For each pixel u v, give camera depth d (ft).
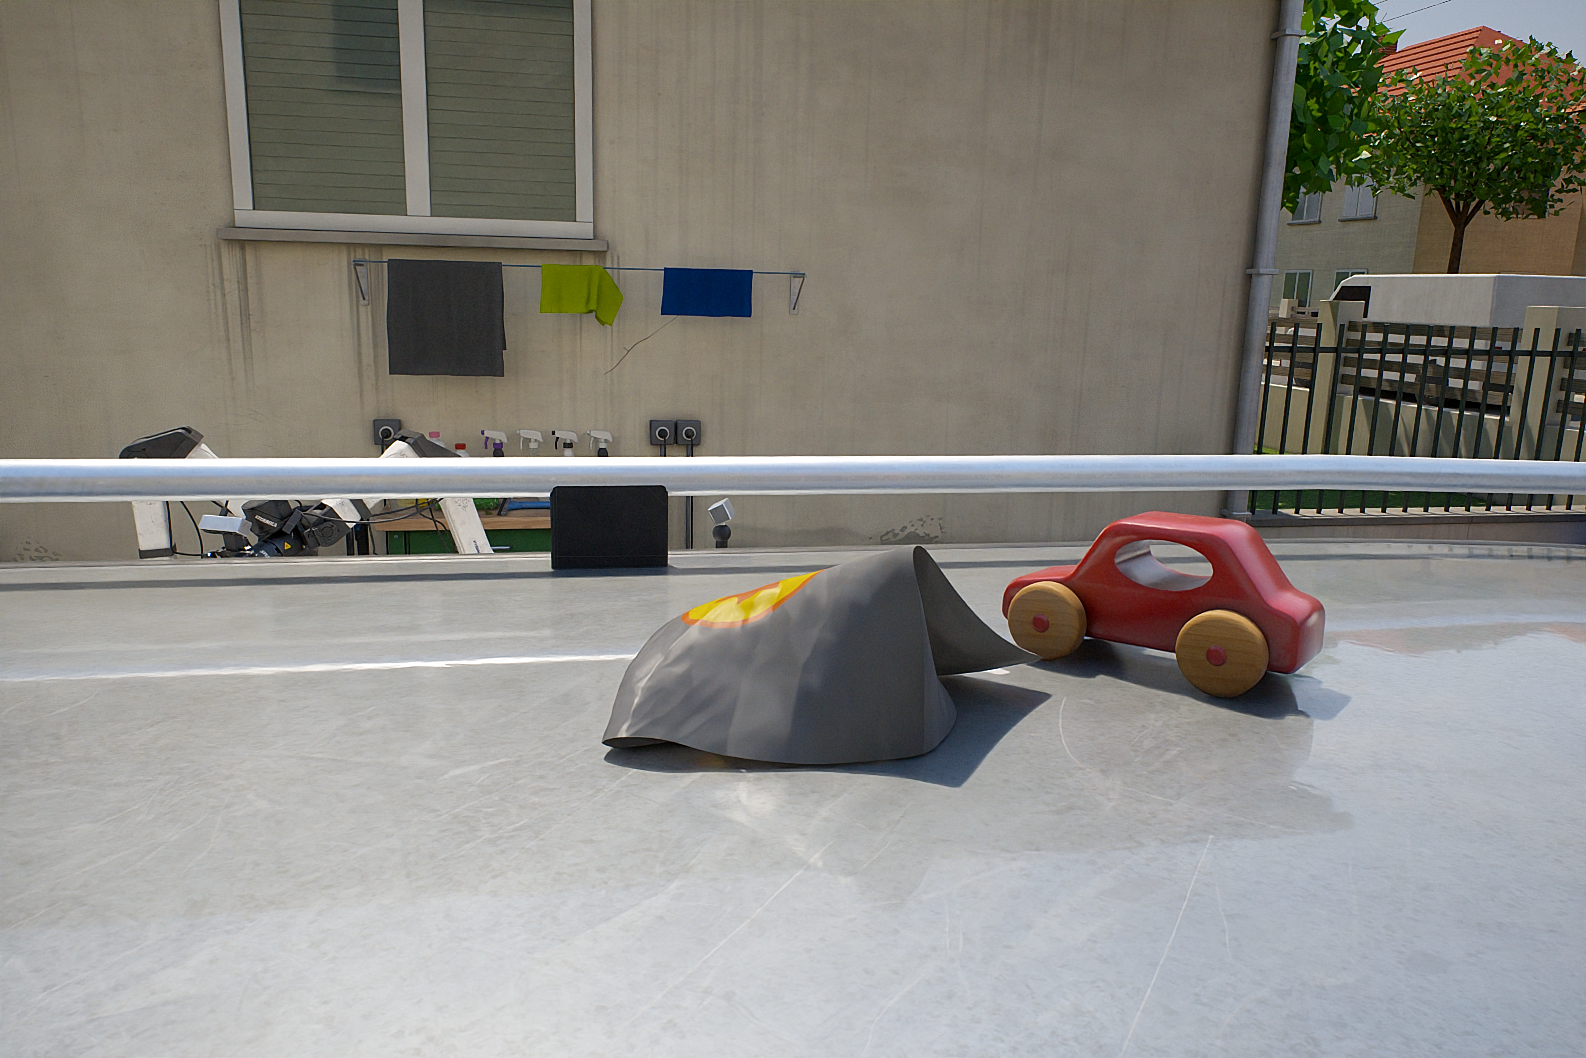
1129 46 14.182
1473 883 0.959
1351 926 0.888
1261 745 1.258
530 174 13.117
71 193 12.274
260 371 13.016
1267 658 1.381
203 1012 0.749
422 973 0.797
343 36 12.448
